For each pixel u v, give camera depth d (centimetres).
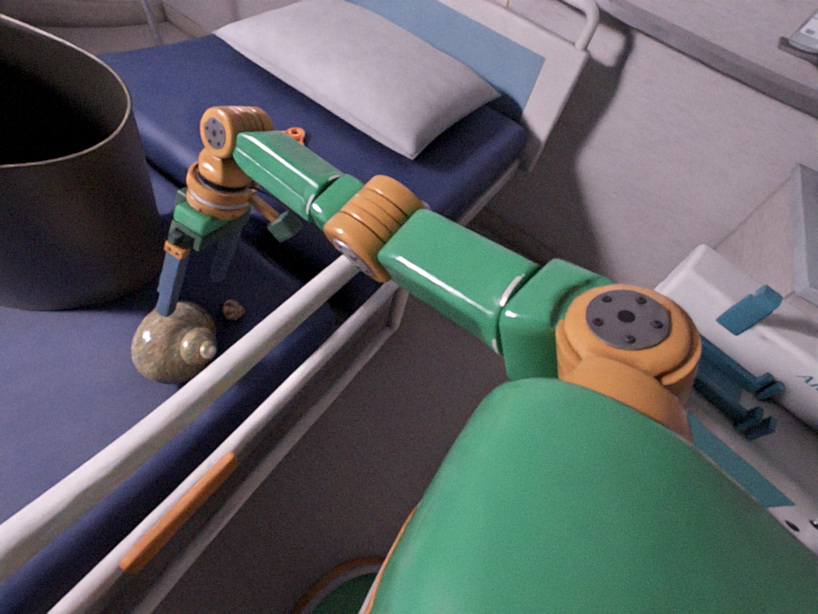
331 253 79.3
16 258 50.7
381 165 98.9
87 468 32.9
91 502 32.6
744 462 41.7
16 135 61.1
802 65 107.0
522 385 18.7
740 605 13.7
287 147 41.5
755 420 39.3
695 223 141.9
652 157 137.7
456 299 28.6
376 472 116.7
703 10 110.8
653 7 116.1
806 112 111.3
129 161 50.5
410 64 105.4
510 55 124.5
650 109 130.4
